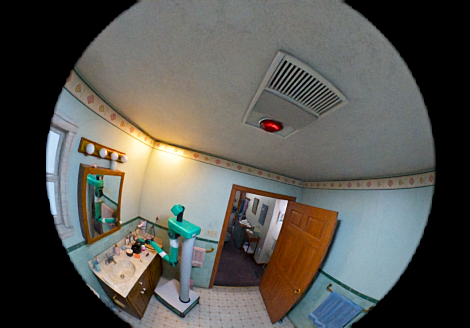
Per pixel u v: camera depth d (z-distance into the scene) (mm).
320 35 92
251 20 108
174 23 95
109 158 598
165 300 520
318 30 81
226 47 196
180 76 313
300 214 1379
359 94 179
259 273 1960
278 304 747
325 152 646
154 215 1290
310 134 518
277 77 254
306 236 1086
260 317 652
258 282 1623
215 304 878
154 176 1367
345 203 963
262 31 135
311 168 1089
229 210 1531
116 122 593
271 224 2523
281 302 739
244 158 1399
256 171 1696
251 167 1687
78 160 233
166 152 1447
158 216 1300
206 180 1530
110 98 378
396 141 189
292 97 313
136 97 429
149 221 1244
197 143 1207
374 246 376
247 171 1667
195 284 1212
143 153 1199
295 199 1774
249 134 724
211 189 1529
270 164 1380
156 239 1216
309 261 841
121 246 676
